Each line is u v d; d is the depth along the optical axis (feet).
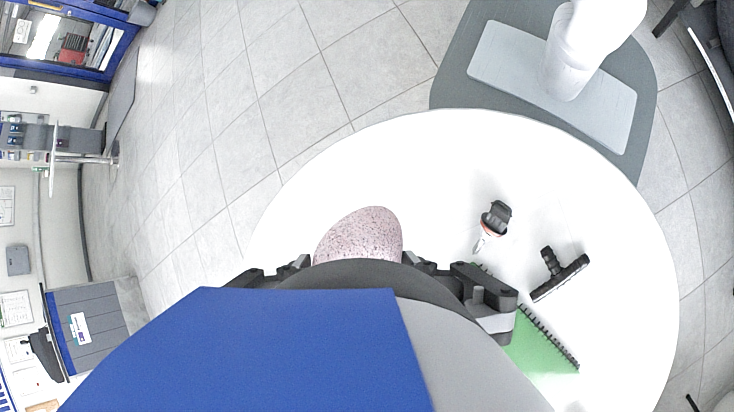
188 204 4.217
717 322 1.363
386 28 2.830
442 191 1.038
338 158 1.185
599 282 0.820
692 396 1.395
